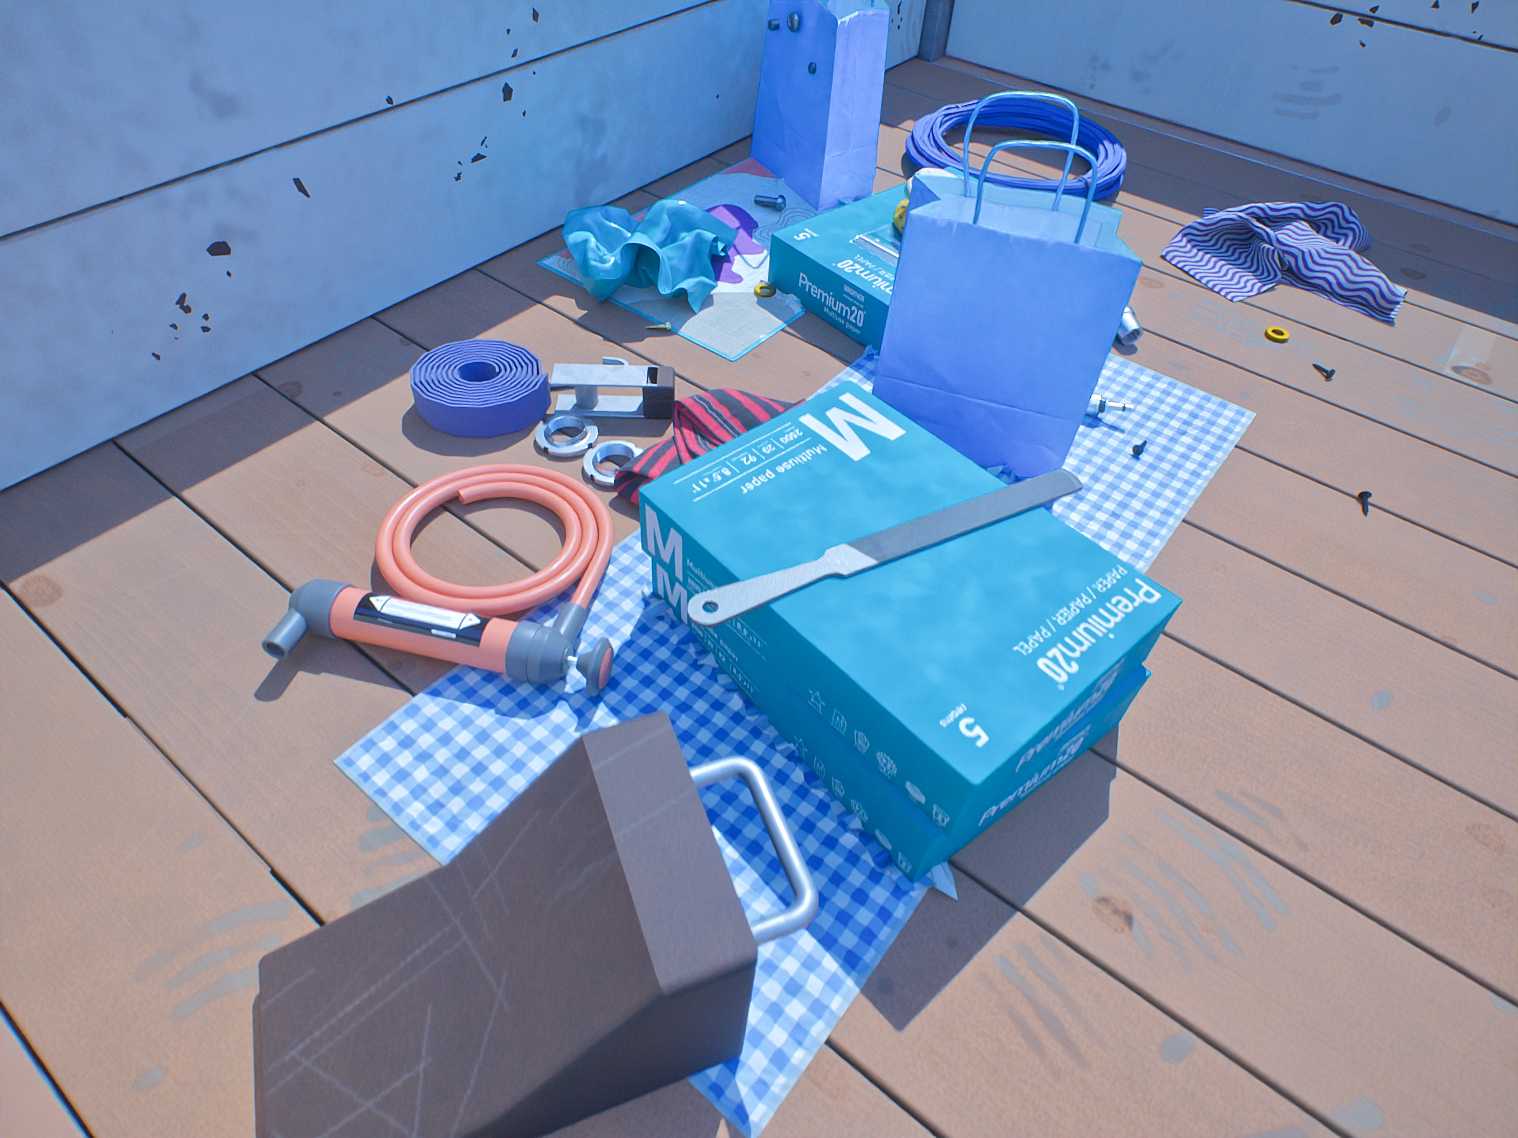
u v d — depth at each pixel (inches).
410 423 33.80
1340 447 35.14
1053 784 24.66
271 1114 17.94
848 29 40.95
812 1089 19.42
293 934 21.17
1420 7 45.97
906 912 22.08
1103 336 28.56
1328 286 42.69
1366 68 48.64
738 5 46.08
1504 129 46.54
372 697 25.65
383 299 38.16
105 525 29.67
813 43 42.74
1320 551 31.20
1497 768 25.57
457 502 31.09
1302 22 49.26
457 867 19.64
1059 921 22.11
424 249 38.53
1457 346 40.37
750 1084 19.41
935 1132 19.19
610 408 34.72
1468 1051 20.46
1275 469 34.08
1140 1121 19.26
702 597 22.13
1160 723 26.14
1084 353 29.17
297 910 21.55
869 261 38.39
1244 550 31.24
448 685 25.99
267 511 30.41
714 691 26.23
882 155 51.35
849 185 46.39
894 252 39.00
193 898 21.64
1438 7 45.55
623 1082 17.68
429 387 32.97
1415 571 30.73
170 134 28.97
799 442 26.47
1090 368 29.43
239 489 31.06
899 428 27.09
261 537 29.61
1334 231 45.72
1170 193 49.61
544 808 18.30
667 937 15.57
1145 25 53.94
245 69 29.75
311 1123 17.61
